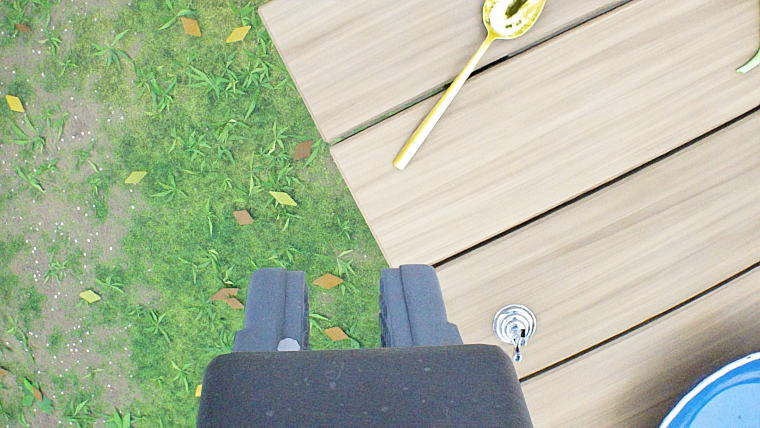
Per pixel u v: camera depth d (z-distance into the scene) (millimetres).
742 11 577
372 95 617
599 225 624
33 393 1551
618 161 612
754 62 579
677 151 610
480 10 596
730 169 605
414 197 631
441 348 75
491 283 641
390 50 608
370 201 635
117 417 1539
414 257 642
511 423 65
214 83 1375
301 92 622
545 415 663
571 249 630
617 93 601
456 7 597
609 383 652
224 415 65
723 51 585
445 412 66
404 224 637
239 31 1349
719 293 627
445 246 638
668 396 650
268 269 143
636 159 610
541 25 595
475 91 610
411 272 142
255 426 64
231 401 67
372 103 618
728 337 635
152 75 1380
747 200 609
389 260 644
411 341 125
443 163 624
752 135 597
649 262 627
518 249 633
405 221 636
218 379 70
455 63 606
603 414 658
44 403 1549
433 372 71
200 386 1500
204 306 1470
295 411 66
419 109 616
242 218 1418
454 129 617
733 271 622
